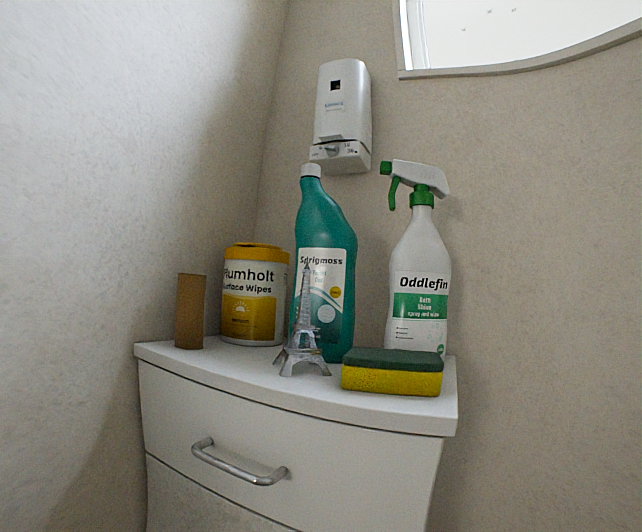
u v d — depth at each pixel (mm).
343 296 385
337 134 473
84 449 289
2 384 230
